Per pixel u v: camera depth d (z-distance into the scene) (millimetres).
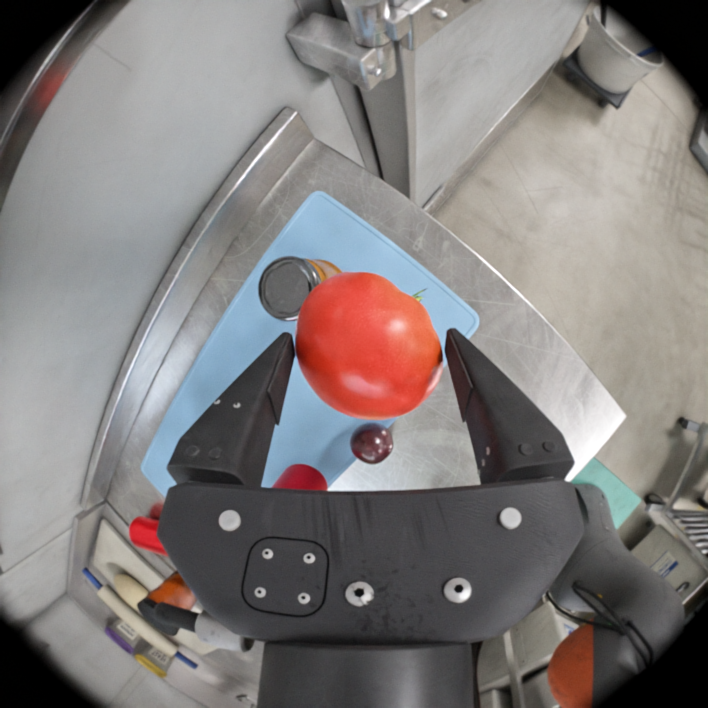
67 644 470
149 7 93
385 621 51
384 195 355
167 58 144
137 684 528
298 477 375
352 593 56
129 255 277
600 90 770
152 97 165
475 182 1118
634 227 985
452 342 146
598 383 335
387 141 463
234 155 301
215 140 261
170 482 481
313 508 75
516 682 750
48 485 346
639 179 931
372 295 140
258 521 72
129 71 129
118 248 257
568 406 347
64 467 373
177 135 219
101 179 185
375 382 138
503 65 417
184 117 208
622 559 328
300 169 368
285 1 162
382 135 451
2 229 125
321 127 382
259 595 56
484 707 853
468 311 355
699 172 793
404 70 245
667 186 888
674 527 827
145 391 454
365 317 135
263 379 129
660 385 1050
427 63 260
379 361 135
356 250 369
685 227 898
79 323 267
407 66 241
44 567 427
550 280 1117
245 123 273
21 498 283
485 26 250
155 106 175
